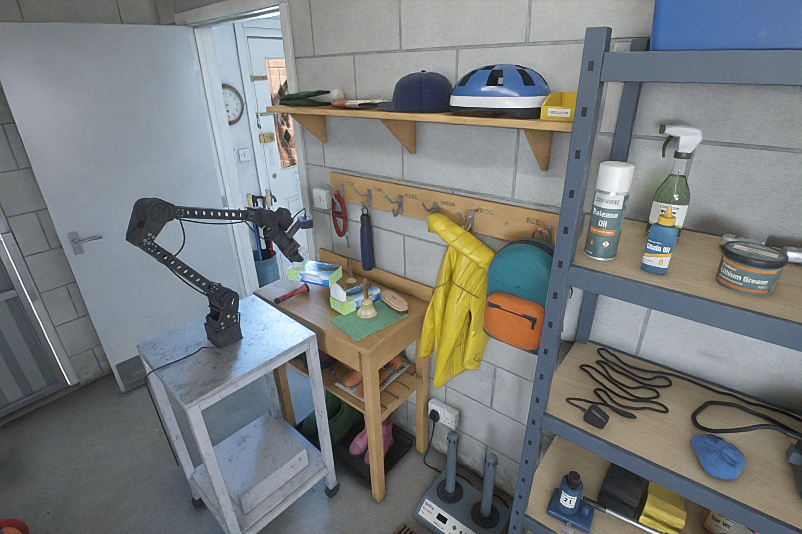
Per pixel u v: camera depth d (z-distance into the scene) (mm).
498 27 1140
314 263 1613
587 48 679
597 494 1248
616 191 793
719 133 910
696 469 858
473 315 1415
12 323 2198
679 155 864
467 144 1332
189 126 2272
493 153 1286
